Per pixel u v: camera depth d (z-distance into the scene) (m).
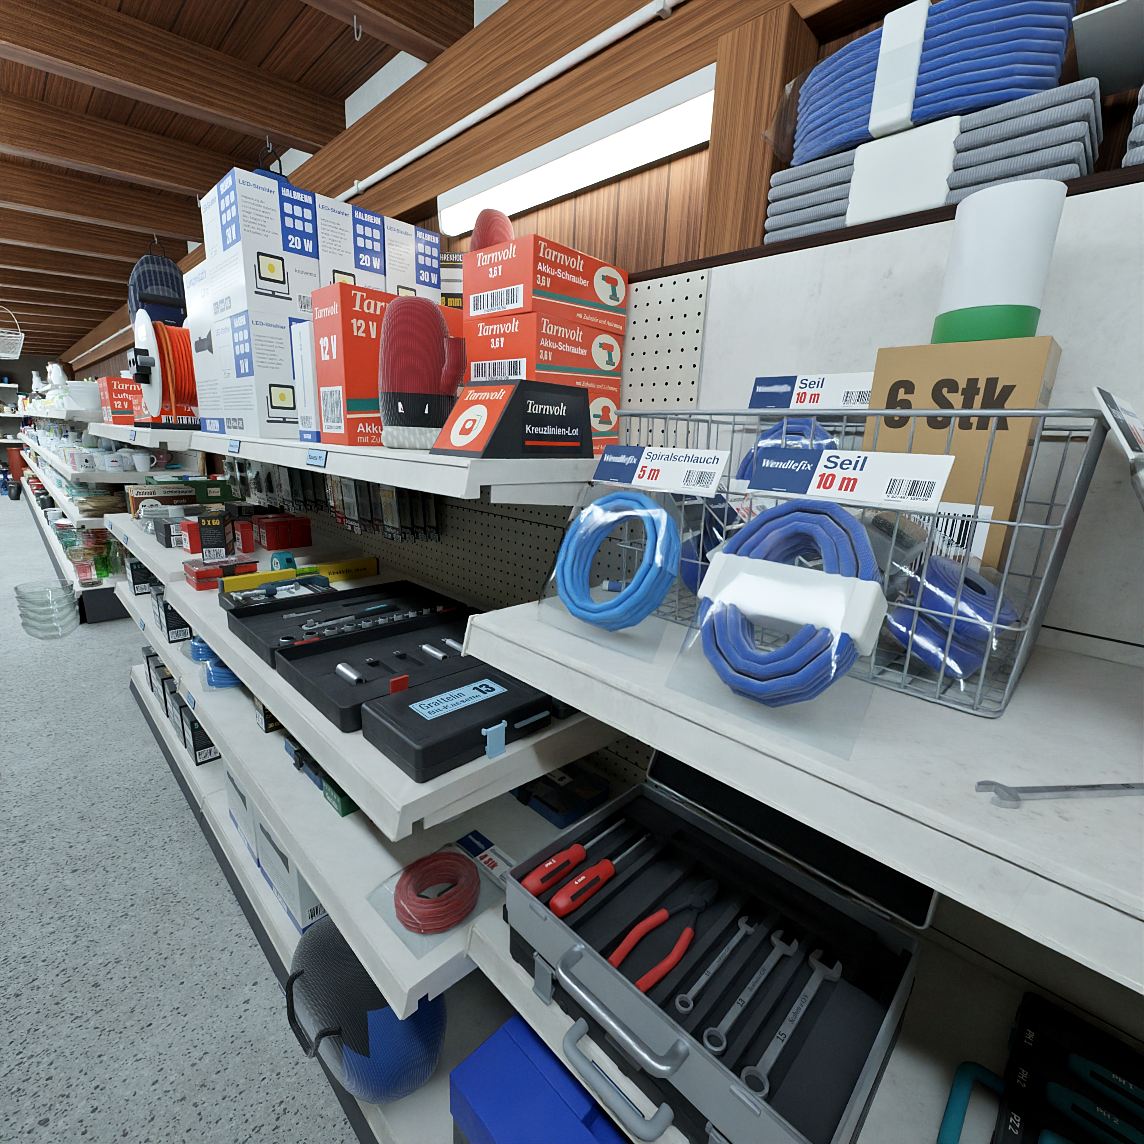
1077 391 0.563
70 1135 0.909
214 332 1.201
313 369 0.903
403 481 0.680
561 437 0.701
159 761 1.910
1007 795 0.333
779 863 0.697
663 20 0.919
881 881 0.640
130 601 2.078
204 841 1.556
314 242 1.075
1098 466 0.561
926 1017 0.638
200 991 1.147
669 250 1.039
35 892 1.367
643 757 1.057
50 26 1.343
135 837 1.560
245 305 1.023
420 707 0.735
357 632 1.020
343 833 0.936
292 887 1.157
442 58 1.319
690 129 0.922
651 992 0.557
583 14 1.027
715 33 0.863
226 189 1.005
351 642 1.015
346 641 1.008
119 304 4.725
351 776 0.698
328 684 0.862
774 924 0.629
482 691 0.788
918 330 0.651
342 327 0.808
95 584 3.210
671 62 0.920
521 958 0.671
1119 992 0.610
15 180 2.293
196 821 1.632
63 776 1.810
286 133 1.727
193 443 1.383
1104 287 0.539
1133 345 0.532
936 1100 0.557
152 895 1.373
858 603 0.379
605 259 1.145
